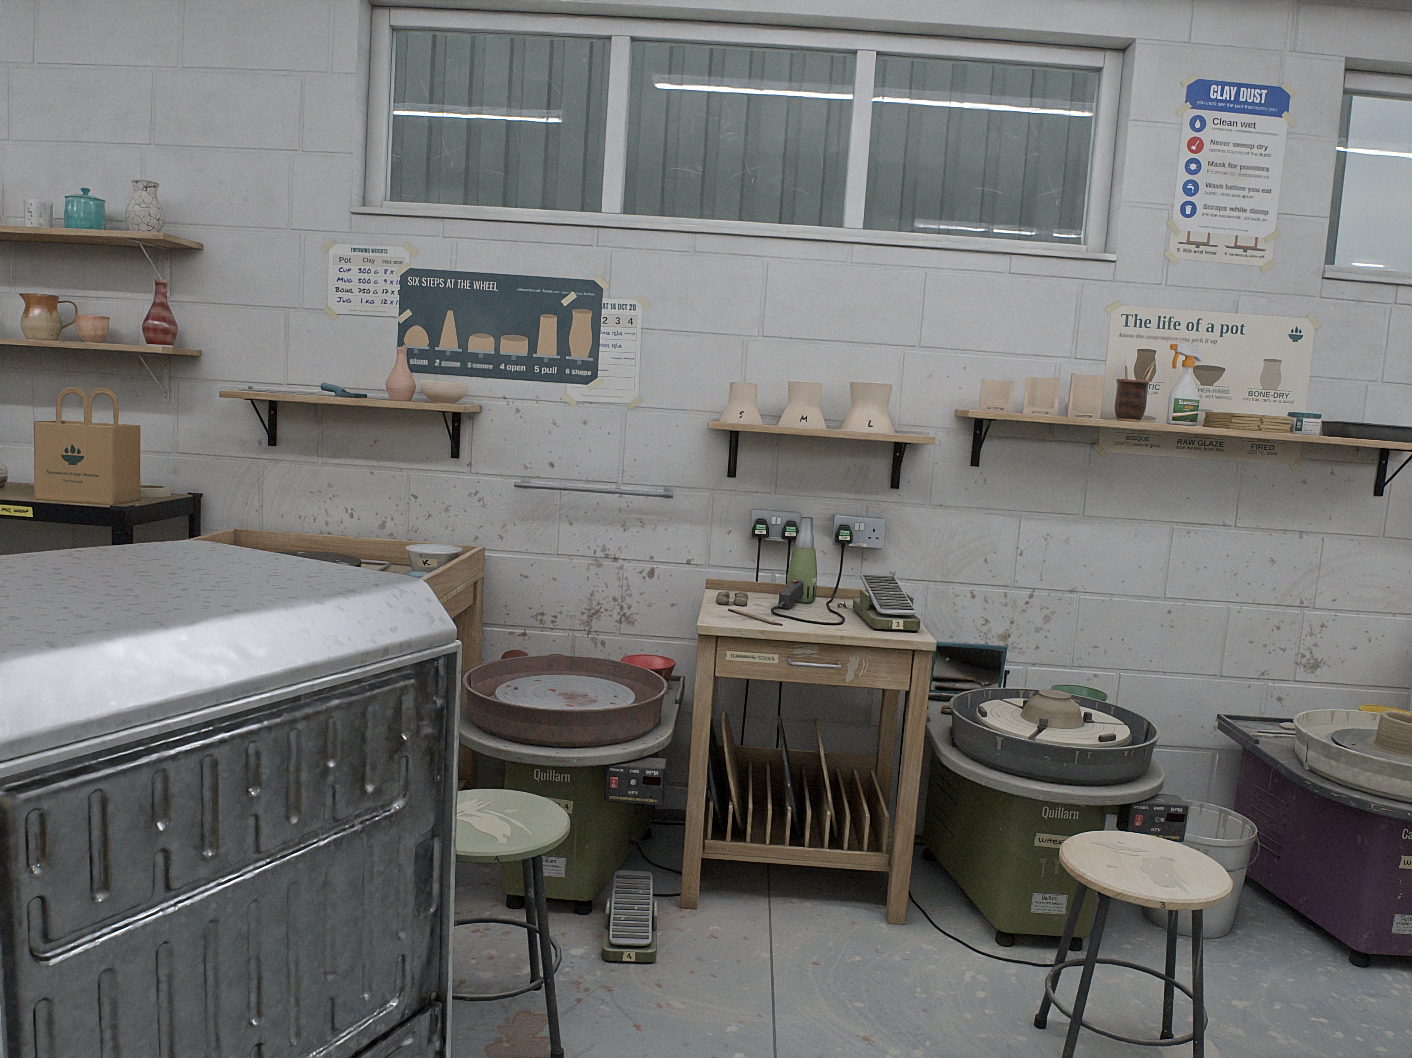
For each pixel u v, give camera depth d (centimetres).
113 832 115.8
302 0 297.4
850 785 305.4
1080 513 308.6
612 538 314.0
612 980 232.5
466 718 262.4
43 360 313.1
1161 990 241.5
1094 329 301.6
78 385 313.7
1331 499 305.2
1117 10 290.4
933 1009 228.9
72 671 113.1
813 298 303.2
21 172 306.2
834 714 318.3
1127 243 298.3
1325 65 290.2
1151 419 304.0
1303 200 295.0
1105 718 268.0
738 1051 209.5
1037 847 253.0
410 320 307.7
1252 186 294.8
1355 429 285.2
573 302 305.5
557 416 310.0
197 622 130.1
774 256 302.3
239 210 305.6
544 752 241.9
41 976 109.5
